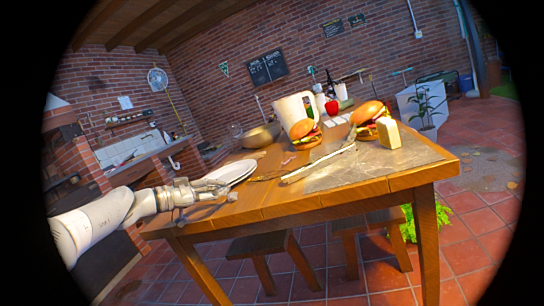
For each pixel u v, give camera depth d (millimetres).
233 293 1211
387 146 530
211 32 3866
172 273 1589
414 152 455
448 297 745
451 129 2169
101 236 296
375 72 3623
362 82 3718
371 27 3385
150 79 3648
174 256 1824
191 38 3967
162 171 2719
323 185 471
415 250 1037
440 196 1327
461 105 2725
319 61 3730
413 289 853
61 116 1547
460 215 1110
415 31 3266
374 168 458
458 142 1860
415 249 1043
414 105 2287
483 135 1780
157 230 582
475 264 811
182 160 3536
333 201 446
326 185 466
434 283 527
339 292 988
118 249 1779
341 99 1545
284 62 3828
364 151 566
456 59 3275
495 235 879
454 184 1368
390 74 3592
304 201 458
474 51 2458
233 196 565
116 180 2081
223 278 1365
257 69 3956
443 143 1960
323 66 3748
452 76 2959
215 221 525
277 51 3781
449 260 899
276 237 854
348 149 571
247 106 4259
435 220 461
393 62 3509
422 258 507
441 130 2246
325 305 949
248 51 3881
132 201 391
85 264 1448
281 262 1328
